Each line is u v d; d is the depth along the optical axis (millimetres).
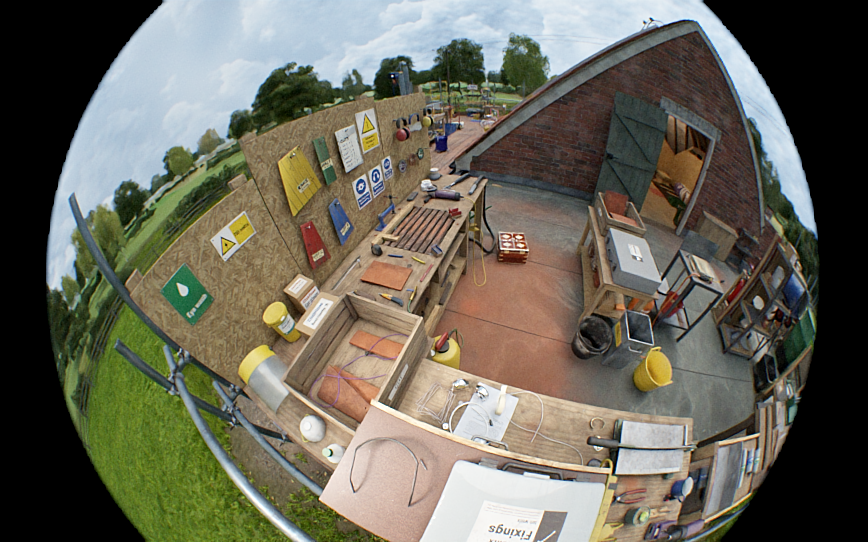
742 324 1175
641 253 1388
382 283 1294
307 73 41289
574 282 2228
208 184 13794
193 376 3954
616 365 1504
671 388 1246
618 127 2074
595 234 1789
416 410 792
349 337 1073
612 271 1448
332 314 961
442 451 455
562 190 3430
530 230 2884
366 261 1465
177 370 573
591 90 2084
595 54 2161
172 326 518
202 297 650
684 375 1271
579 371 1588
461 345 1882
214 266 689
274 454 723
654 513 276
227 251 734
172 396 3386
